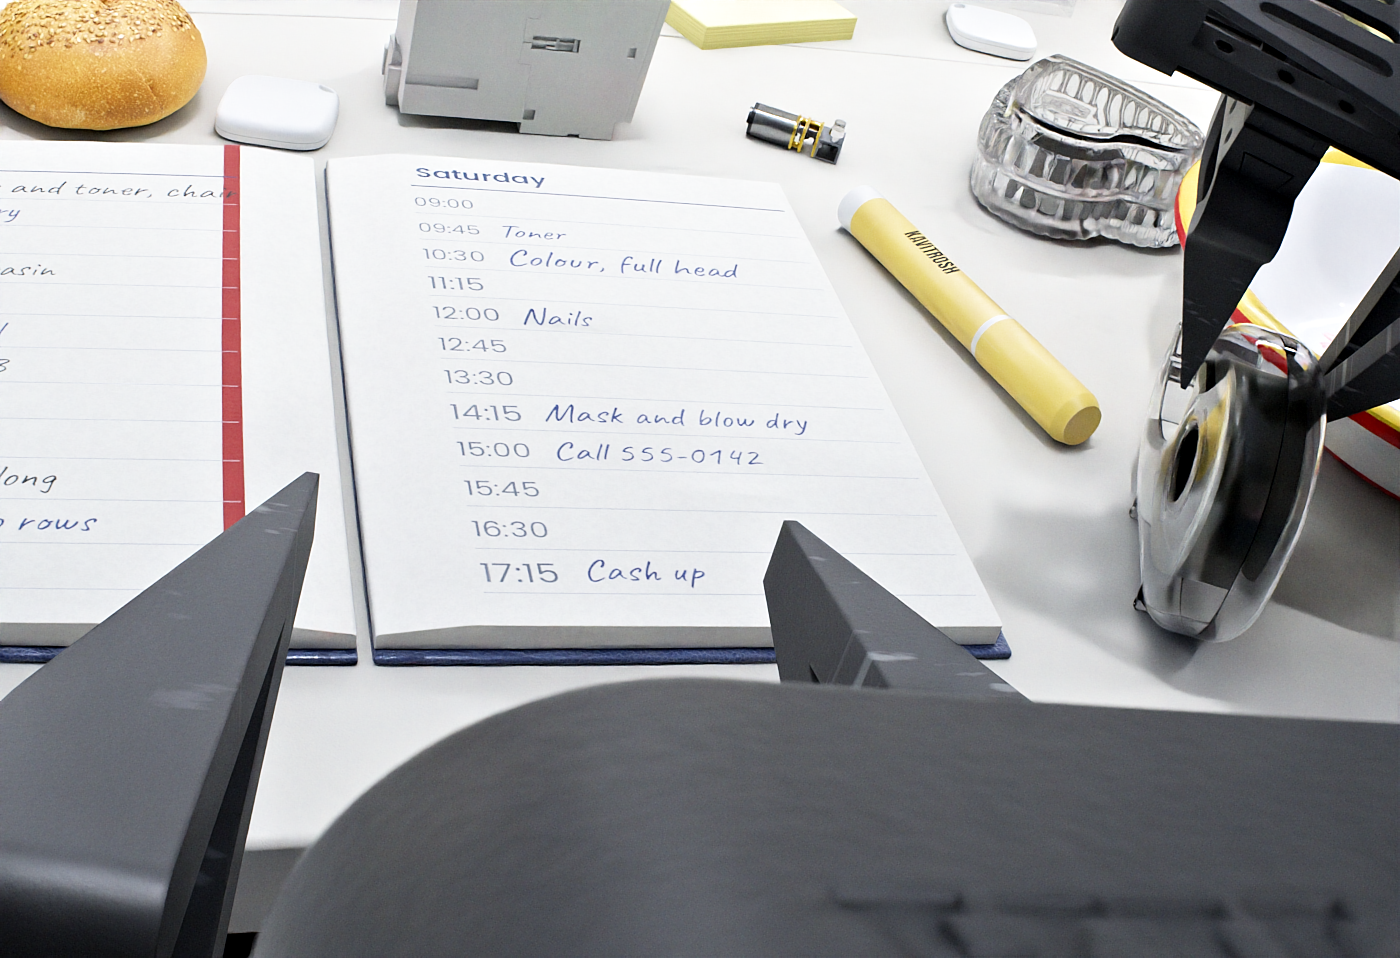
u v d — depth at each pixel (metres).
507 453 0.418
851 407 0.468
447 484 0.405
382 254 0.480
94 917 0.114
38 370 0.406
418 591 0.376
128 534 0.368
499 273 0.483
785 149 0.604
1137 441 0.502
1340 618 0.454
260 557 0.163
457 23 0.541
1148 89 0.734
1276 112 0.358
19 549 0.356
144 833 0.120
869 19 0.724
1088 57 0.748
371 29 0.616
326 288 0.476
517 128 0.575
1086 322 0.552
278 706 0.351
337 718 0.352
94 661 0.139
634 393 0.450
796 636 0.188
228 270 0.455
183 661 0.143
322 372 0.433
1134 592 0.444
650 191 0.540
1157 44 0.354
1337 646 0.444
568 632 0.377
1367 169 0.598
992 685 0.165
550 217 0.513
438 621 0.369
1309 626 0.448
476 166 0.529
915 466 0.453
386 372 0.437
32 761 0.124
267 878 0.329
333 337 0.458
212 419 0.405
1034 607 0.430
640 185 0.542
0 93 0.508
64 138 0.513
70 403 0.398
